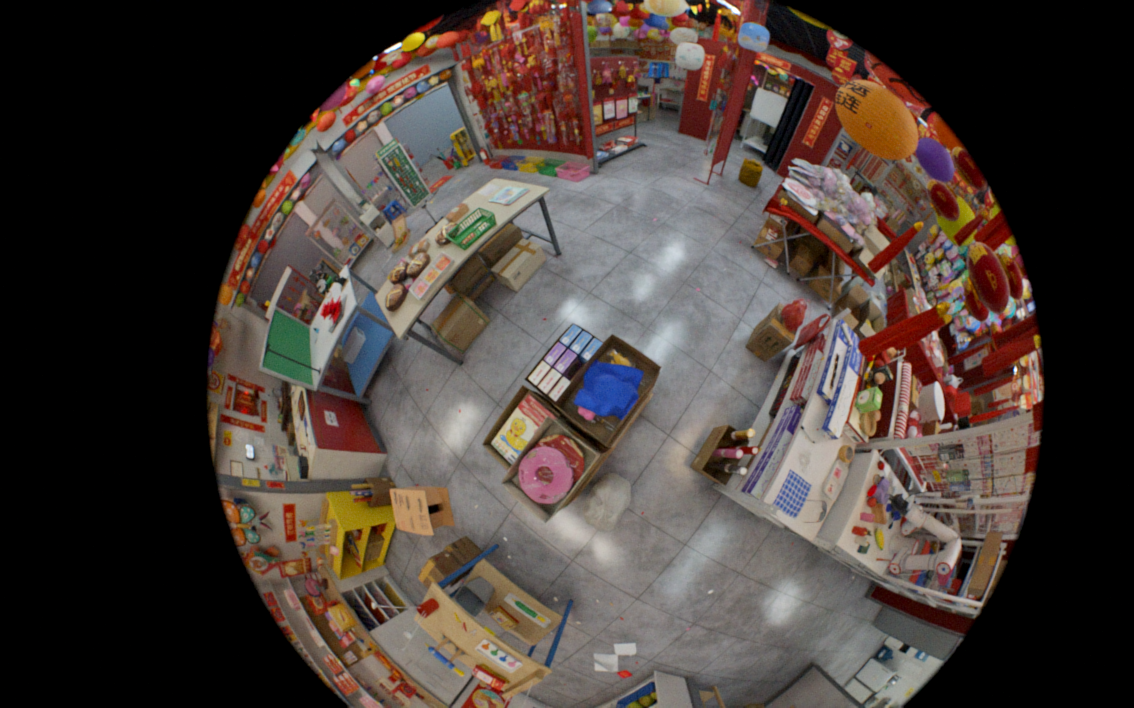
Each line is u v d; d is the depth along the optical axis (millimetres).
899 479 1113
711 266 2042
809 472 971
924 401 704
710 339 1871
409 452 1648
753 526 1548
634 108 1929
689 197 2305
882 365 901
